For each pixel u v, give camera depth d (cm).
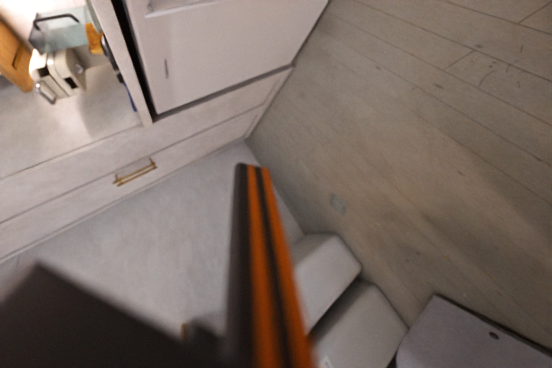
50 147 68.1
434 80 55.4
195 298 119.3
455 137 54.9
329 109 90.6
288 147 128.7
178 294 120.4
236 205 5.8
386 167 74.7
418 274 75.7
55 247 135.1
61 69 62.0
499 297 56.4
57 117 76.9
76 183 85.6
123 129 73.5
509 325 56.3
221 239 139.6
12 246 106.6
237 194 6.3
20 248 115.3
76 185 87.1
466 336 58.2
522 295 52.2
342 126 87.0
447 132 56.1
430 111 58.1
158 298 119.1
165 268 128.5
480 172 52.5
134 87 53.9
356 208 93.3
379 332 85.2
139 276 125.7
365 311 89.3
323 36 82.4
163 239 139.1
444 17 50.2
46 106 80.6
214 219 147.9
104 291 120.8
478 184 53.5
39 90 58.9
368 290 95.2
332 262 101.0
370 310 89.6
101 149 72.3
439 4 50.3
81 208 113.0
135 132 74.7
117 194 125.2
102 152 75.9
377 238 87.6
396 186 73.4
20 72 78.9
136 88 54.6
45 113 78.1
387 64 64.5
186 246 136.5
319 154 104.9
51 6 81.9
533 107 42.4
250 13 57.1
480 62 47.1
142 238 139.3
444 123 56.1
